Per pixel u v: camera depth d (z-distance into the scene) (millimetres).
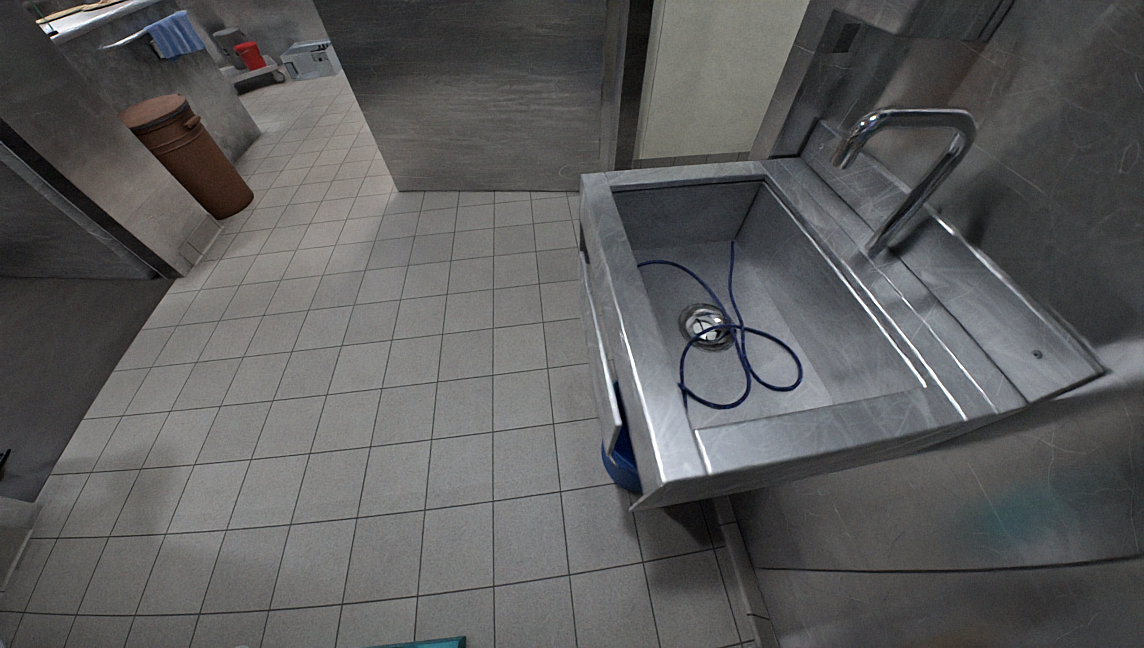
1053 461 256
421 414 1137
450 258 1587
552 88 1463
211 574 854
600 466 1029
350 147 2265
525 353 1274
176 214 1527
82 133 1152
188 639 765
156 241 1424
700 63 1549
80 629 754
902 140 365
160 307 1439
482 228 1713
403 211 1813
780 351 453
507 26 1287
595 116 1550
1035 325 259
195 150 1578
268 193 1960
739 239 575
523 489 994
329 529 930
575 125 1588
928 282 347
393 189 1942
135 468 1019
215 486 994
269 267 1577
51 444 1055
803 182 470
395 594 841
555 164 1753
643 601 828
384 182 1989
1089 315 229
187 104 1521
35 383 1202
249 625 791
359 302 1436
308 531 926
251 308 1426
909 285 352
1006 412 265
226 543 901
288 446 1072
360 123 2488
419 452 1061
